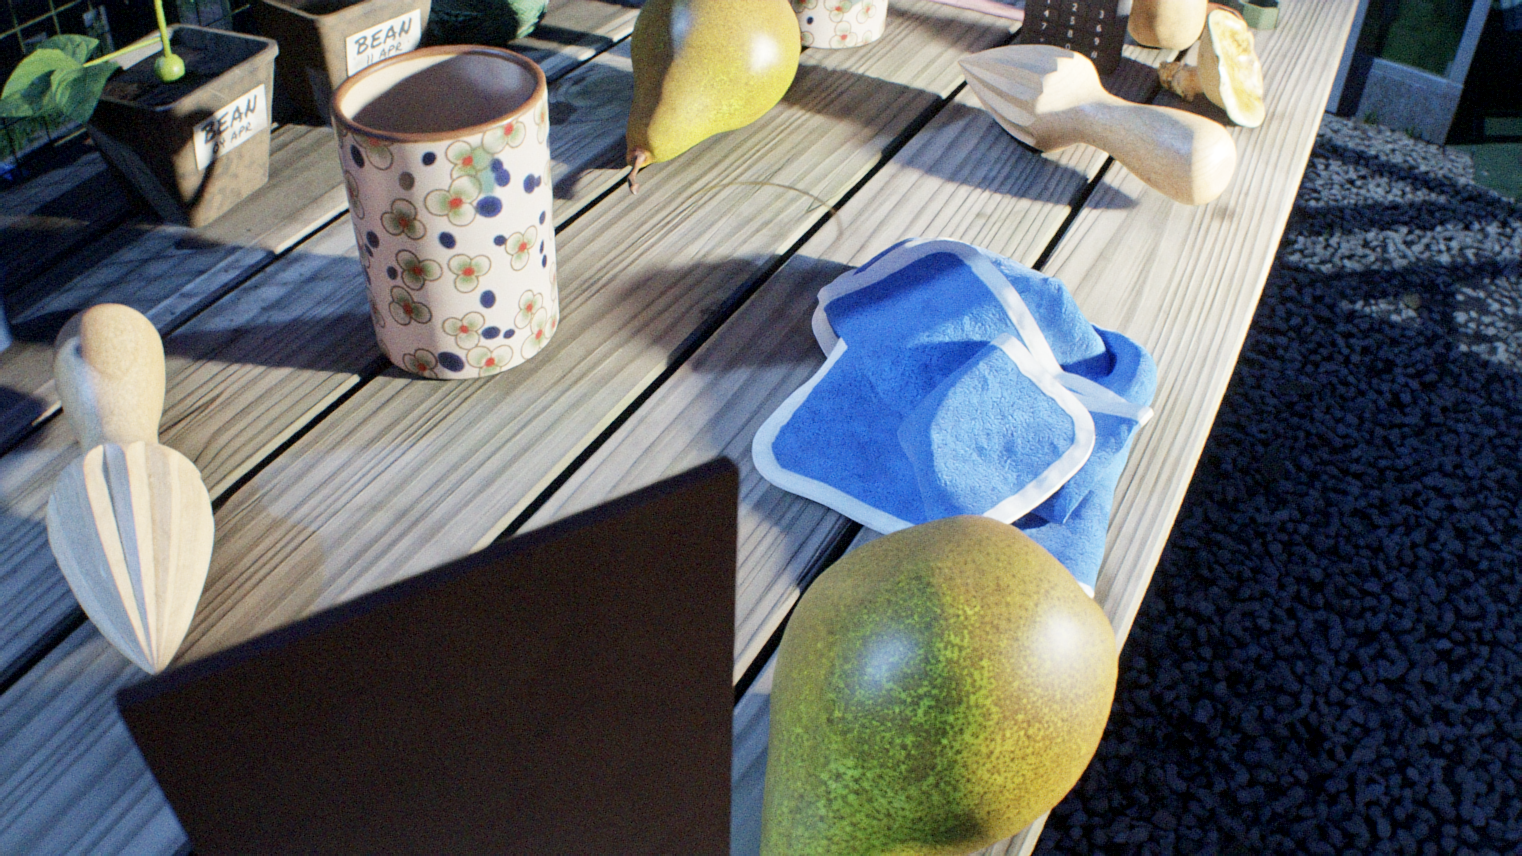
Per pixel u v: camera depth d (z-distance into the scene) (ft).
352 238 1.613
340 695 0.414
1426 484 5.236
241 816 0.420
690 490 0.455
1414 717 4.274
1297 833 3.885
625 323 1.481
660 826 0.587
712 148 1.825
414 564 1.173
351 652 0.405
